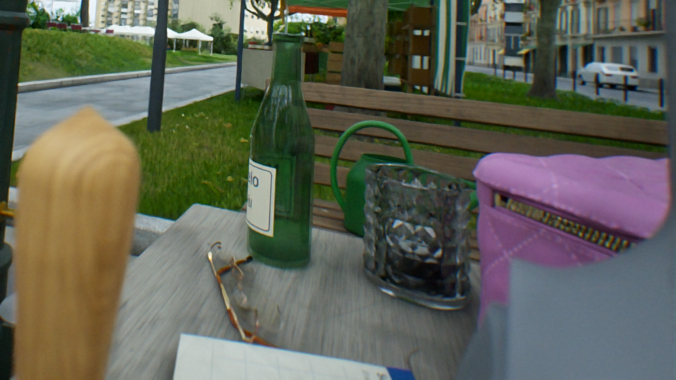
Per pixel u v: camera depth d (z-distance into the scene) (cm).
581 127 149.1
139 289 37.0
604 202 24.9
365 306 37.4
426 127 160.7
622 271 11.3
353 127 143.3
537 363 10.4
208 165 326.9
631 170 31.9
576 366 10.2
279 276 40.8
